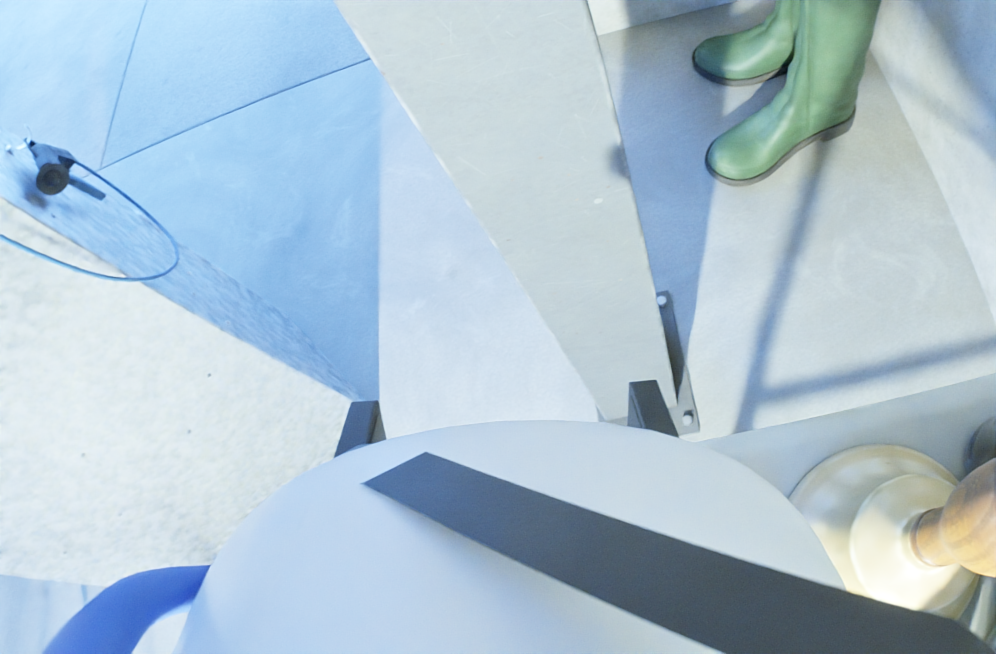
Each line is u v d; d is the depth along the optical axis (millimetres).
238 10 1775
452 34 315
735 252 1063
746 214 1081
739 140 1073
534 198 455
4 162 561
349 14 296
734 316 1025
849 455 237
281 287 1326
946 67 851
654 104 1216
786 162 1092
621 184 449
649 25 1292
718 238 1081
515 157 411
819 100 983
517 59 335
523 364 1105
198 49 1764
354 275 1279
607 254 538
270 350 891
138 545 879
